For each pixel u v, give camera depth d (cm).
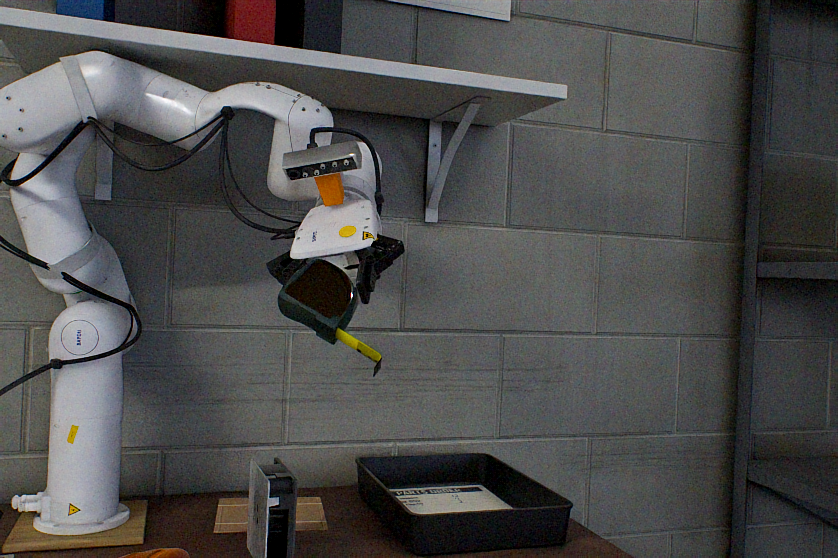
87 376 106.5
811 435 173.5
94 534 105.9
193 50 102.8
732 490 166.7
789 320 170.9
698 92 161.7
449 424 145.2
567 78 151.7
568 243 152.6
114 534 106.2
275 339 134.3
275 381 134.4
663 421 160.6
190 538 108.8
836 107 173.8
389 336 140.9
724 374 165.5
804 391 172.6
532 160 149.6
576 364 153.7
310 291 80.3
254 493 103.4
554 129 151.2
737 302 166.1
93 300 111.4
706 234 163.1
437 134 142.4
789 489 150.4
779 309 169.9
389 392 141.1
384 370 140.7
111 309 110.3
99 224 124.7
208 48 103.2
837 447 176.0
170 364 128.7
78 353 105.8
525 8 148.3
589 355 154.6
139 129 105.3
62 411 106.7
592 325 155.2
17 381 103.8
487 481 140.4
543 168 150.4
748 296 162.2
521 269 149.3
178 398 129.2
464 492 135.4
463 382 145.9
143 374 127.4
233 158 131.3
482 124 144.6
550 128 151.0
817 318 173.4
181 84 103.7
